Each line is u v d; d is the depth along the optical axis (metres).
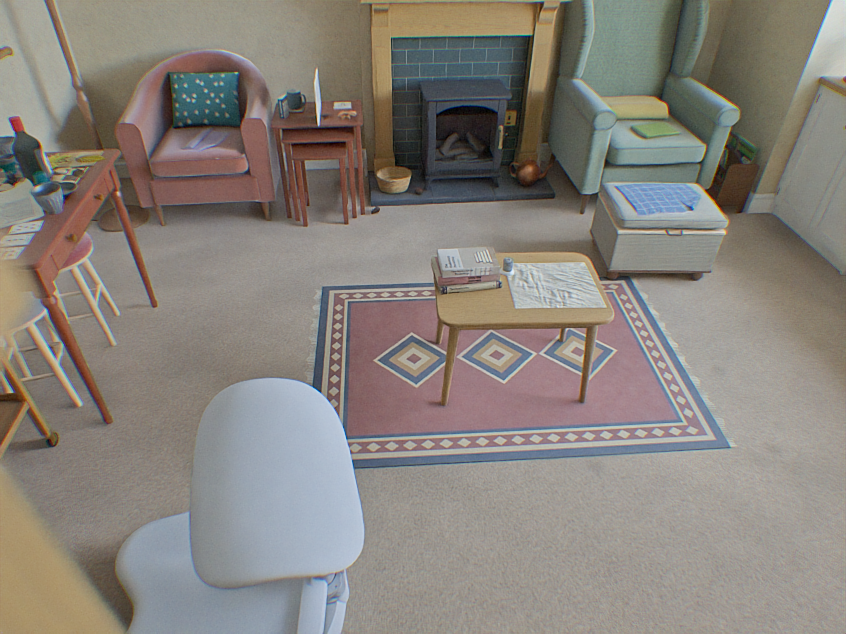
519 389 2.256
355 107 3.133
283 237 3.117
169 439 2.061
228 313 2.614
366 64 3.273
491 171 3.408
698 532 1.792
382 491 1.903
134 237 2.414
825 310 2.657
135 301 2.678
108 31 3.145
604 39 3.285
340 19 3.231
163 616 1.485
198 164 2.915
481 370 2.336
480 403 2.199
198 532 1.164
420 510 1.849
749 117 3.291
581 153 3.111
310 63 3.362
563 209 3.374
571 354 2.412
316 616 1.464
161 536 1.659
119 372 2.319
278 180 3.327
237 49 3.274
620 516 1.835
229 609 1.495
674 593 1.644
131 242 2.414
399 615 1.595
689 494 1.898
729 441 2.068
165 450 2.024
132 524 1.801
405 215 3.307
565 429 2.103
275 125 2.929
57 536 1.766
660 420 2.138
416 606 1.615
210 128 3.109
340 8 3.195
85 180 2.021
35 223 1.789
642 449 2.035
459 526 1.806
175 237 3.113
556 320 1.916
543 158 3.877
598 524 1.813
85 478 1.930
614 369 2.345
